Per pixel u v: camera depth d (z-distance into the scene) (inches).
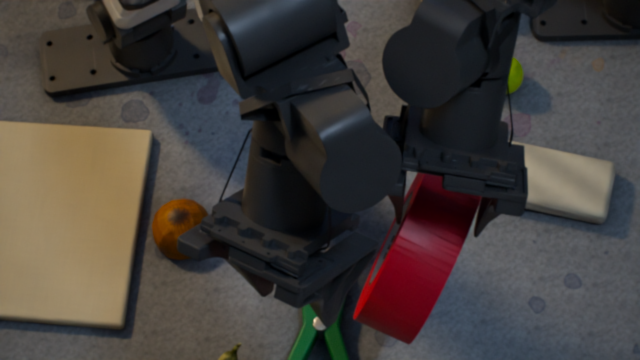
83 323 59.16
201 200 61.62
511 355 58.49
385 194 41.95
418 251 50.36
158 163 62.37
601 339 58.63
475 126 46.79
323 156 40.74
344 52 64.26
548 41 64.16
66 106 63.61
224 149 62.54
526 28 64.48
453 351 58.63
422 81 43.83
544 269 59.92
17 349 59.20
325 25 41.81
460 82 43.43
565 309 59.19
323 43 42.89
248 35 41.02
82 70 63.83
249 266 44.25
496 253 60.27
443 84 43.56
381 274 50.56
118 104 63.57
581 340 58.64
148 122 63.17
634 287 59.47
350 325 59.21
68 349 59.15
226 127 62.96
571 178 60.55
